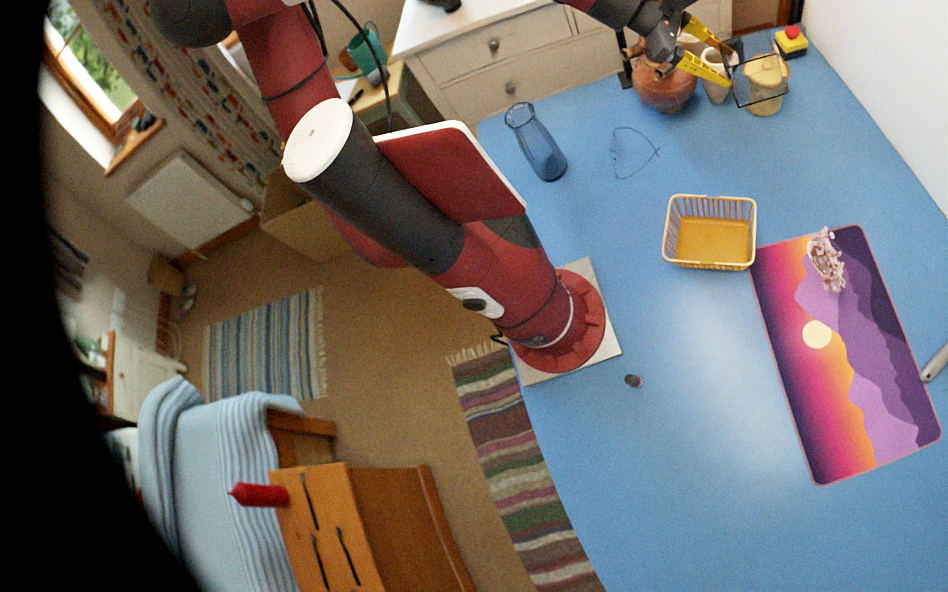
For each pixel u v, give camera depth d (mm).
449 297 1342
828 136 1035
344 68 1078
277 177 1111
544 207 846
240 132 874
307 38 298
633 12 506
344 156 220
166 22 89
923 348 743
